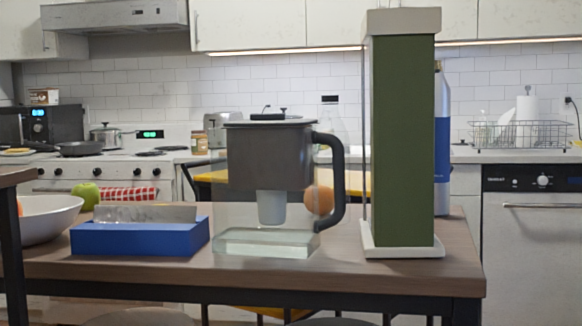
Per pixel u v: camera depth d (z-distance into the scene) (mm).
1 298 3170
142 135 3450
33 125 3193
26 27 3218
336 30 2872
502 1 2696
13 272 995
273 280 1008
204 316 2281
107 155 3048
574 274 2543
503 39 2765
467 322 958
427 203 1028
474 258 1039
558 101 3013
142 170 2839
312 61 3247
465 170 2566
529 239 2561
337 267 1011
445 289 948
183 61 3403
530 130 2586
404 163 1021
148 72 3458
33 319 3230
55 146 2963
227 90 3373
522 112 2915
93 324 1517
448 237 1184
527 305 2603
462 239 1166
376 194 1032
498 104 3076
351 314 2770
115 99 3526
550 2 2655
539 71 3012
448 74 3107
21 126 3164
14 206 992
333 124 3273
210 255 1107
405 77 1001
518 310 2615
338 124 3267
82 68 3542
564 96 2999
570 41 2961
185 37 3380
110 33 3361
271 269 1011
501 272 2606
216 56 3358
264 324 2946
